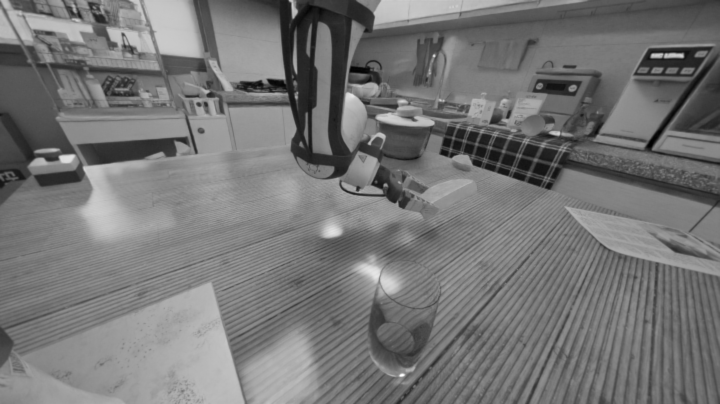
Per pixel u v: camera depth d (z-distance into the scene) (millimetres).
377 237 484
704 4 1019
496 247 483
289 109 2140
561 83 1210
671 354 307
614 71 1257
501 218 593
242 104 1894
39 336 270
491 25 1627
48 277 341
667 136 945
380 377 257
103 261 375
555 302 368
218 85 2052
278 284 359
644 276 438
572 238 535
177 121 1664
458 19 1543
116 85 1506
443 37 1889
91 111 1545
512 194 734
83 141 1423
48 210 484
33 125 1628
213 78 2018
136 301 317
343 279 377
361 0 237
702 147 883
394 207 603
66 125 1356
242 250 420
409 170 863
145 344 256
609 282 417
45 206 496
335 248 443
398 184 467
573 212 652
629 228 594
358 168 467
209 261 391
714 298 402
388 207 601
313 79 262
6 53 1445
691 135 892
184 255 399
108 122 1455
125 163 728
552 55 1428
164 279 352
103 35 1659
